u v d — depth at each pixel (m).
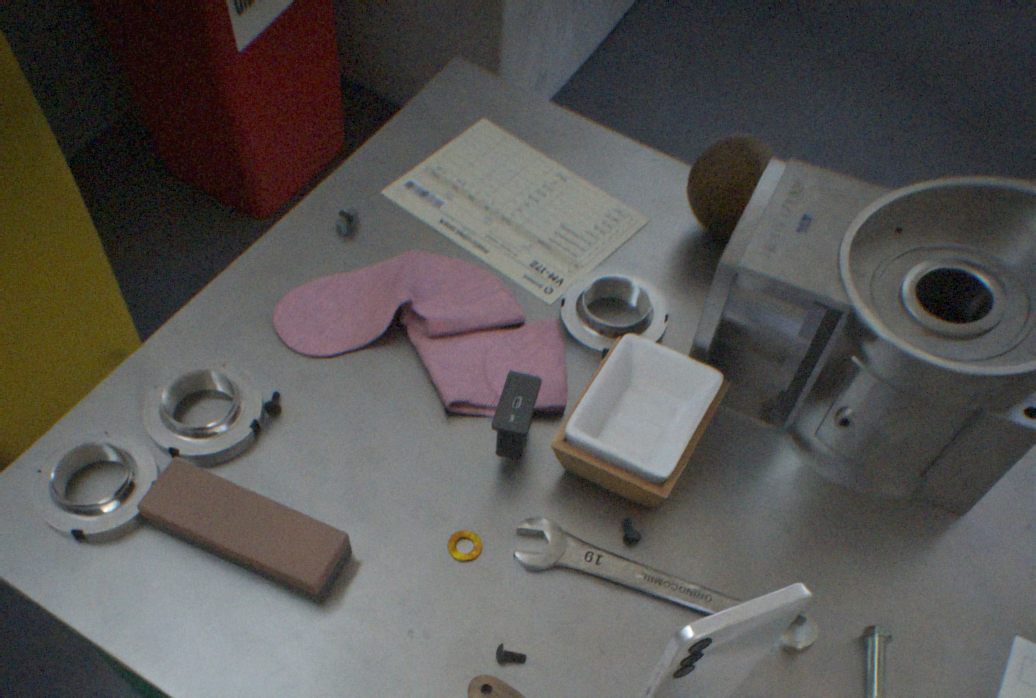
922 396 0.536
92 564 0.591
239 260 0.711
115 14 1.612
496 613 0.583
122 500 0.595
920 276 0.563
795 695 0.564
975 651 0.580
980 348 0.544
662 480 0.581
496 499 0.621
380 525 0.610
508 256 0.719
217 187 1.819
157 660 0.563
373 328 0.677
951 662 0.576
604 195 0.753
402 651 0.570
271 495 0.617
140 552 0.595
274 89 1.654
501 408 0.594
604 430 0.620
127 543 0.598
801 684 0.567
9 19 1.723
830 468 0.625
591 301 0.698
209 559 0.594
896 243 0.581
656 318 0.680
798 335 0.590
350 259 0.715
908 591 0.598
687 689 0.470
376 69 1.955
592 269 0.716
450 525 0.611
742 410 0.652
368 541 0.604
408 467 0.631
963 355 0.540
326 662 0.565
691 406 0.618
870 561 0.607
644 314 0.670
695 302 0.705
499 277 0.711
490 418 0.651
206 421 0.643
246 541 0.572
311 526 0.578
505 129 0.787
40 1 1.753
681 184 0.763
